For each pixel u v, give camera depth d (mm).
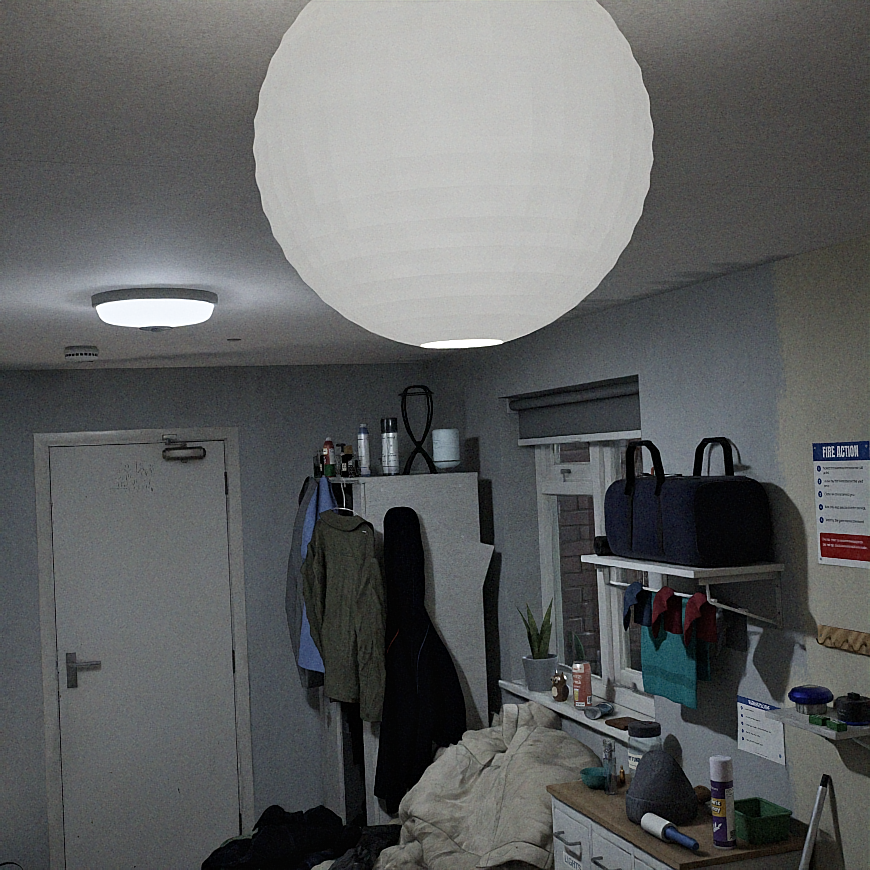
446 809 4084
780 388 3070
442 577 4807
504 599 4906
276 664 5505
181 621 5378
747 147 1884
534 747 3961
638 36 1356
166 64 1377
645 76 1502
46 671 5167
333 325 4052
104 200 2047
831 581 2904
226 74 1421
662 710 3707
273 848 4600
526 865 3646
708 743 3461
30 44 1294
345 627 4656
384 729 4548
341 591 4681
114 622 5284
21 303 3210
